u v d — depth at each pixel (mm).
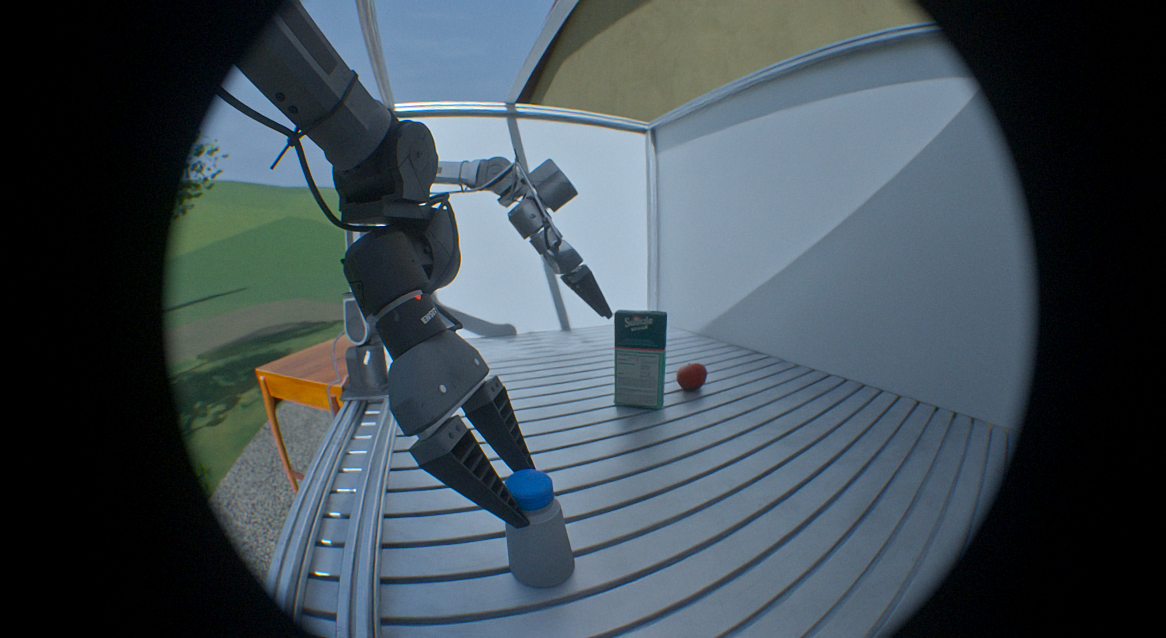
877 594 146
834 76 577
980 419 329
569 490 391
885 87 460
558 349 1036
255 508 827
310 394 965
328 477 312
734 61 924
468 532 294
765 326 924
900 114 451
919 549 168
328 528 237
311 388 957
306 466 1350
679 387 723
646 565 260
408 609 174
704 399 653
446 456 182
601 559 271
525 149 1154
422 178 223
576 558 272
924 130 407
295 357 1186
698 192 1139
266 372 953
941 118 356
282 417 1803
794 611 170
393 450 434
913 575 147
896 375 549
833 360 715
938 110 355
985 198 308
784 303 857
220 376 2333
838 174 650
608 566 261
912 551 171
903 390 529
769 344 913
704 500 354
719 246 1076
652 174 1357
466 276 1132
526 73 860
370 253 199
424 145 219
